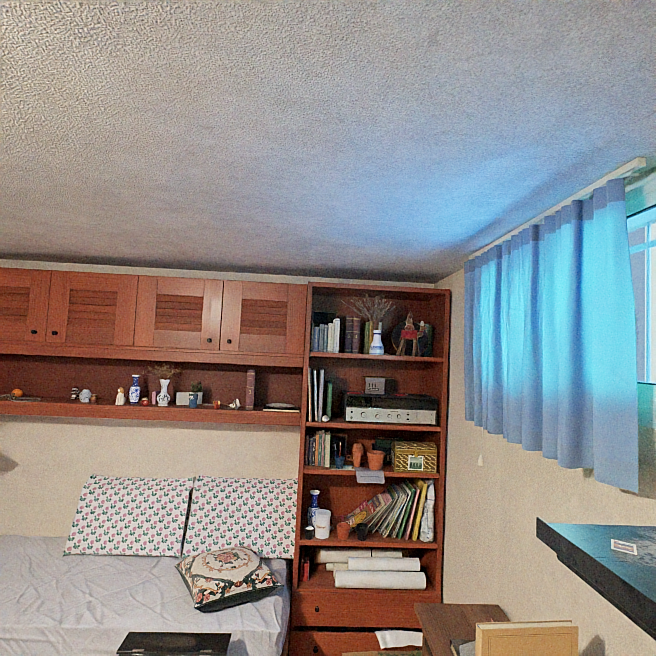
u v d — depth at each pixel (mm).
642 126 921
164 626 1939
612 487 1190
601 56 718
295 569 2457
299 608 2428
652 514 1050
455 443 2432
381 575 2489
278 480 2803
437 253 2132
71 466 2822
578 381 1232
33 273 2570
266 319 2628
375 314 2564
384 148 1074
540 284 1480
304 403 2514
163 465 2852
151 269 2924
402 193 1367
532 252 1479
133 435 2854
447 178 1236
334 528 2662
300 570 2541
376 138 1027
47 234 2129
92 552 2504
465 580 2188
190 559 2253
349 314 2961
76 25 705
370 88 835
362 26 678
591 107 862
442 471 2533
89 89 883
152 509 2613
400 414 2568
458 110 894
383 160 1141
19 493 2796
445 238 1858
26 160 1252
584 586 1285
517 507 1704
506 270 1694
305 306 2642
